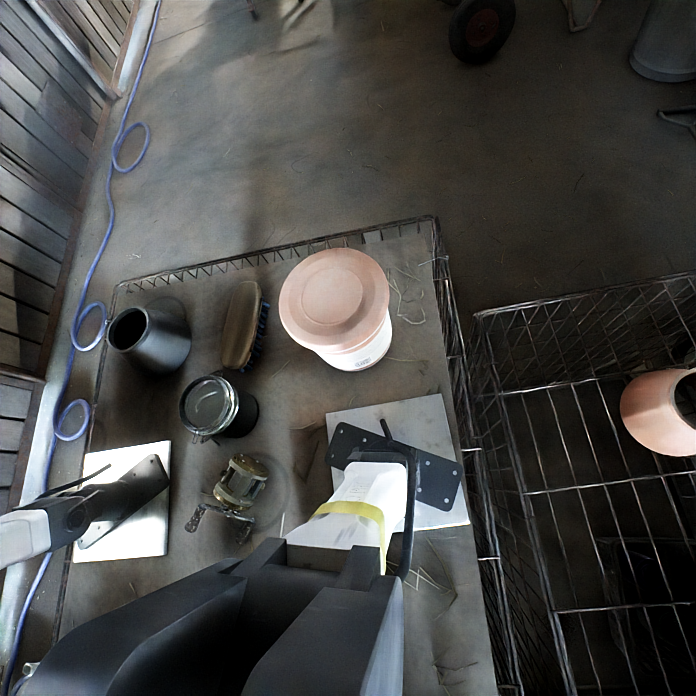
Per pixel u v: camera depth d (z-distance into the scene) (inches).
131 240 79.79
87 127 92.92
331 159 73.22
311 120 78.86
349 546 7.48
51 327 75.16
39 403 67.98
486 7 63.54
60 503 18.60
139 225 80.87
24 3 79.26
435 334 22.86
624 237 53.31
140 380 27.23
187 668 4.32
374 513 9.47
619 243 53.19
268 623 5.37
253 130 82.52
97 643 3.67
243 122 84.48
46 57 83.27
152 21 115.39
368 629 4.18
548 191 58.99
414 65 77.17
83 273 80.10
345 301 18.54
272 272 27.61
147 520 22.91
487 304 55.00
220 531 21.90
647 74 61.44
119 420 26.47
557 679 37.97
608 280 51.76
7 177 70.62
